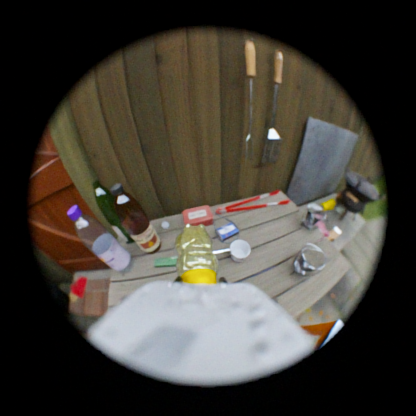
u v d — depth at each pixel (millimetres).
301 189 761
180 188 548
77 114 237
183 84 294
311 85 336
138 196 510
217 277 368
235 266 391
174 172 494
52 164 299
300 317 656
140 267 396
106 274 865
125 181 439
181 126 383
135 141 365
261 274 361
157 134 376
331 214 801
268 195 643
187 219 504
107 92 238
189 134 405
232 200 673
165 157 434
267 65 280
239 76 305
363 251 892
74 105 213
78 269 762
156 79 261
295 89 353
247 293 78
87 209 510
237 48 233
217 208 605
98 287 765
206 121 394
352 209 634
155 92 287
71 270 780
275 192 652
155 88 279
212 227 521
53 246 554
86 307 610
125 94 260
